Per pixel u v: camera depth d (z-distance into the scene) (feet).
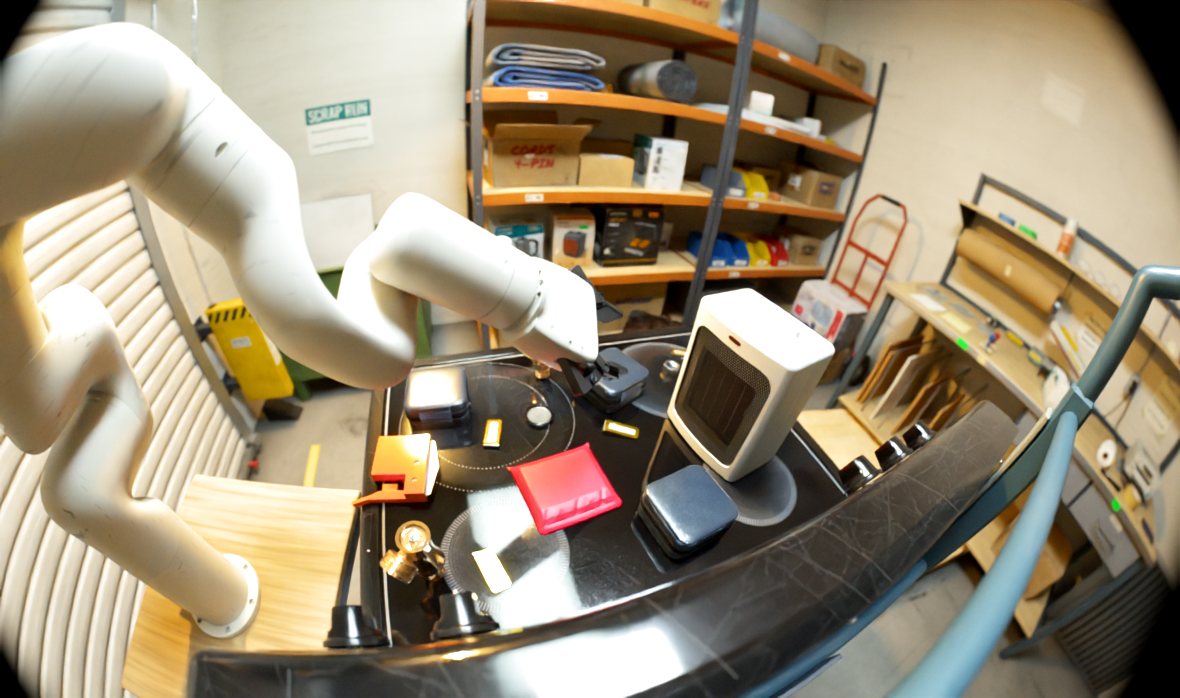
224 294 4.586
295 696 0.317
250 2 2.976
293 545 1.322
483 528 1.498
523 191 5.007
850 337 6.495
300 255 0.651
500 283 0.986
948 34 3.243
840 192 7.159
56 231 1.171
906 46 4.220
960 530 0.847
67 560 0.937
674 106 4.752
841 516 0.643
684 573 1.380
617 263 6.512
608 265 6.483
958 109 3.827
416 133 5.575
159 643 0.715
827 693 2.678
